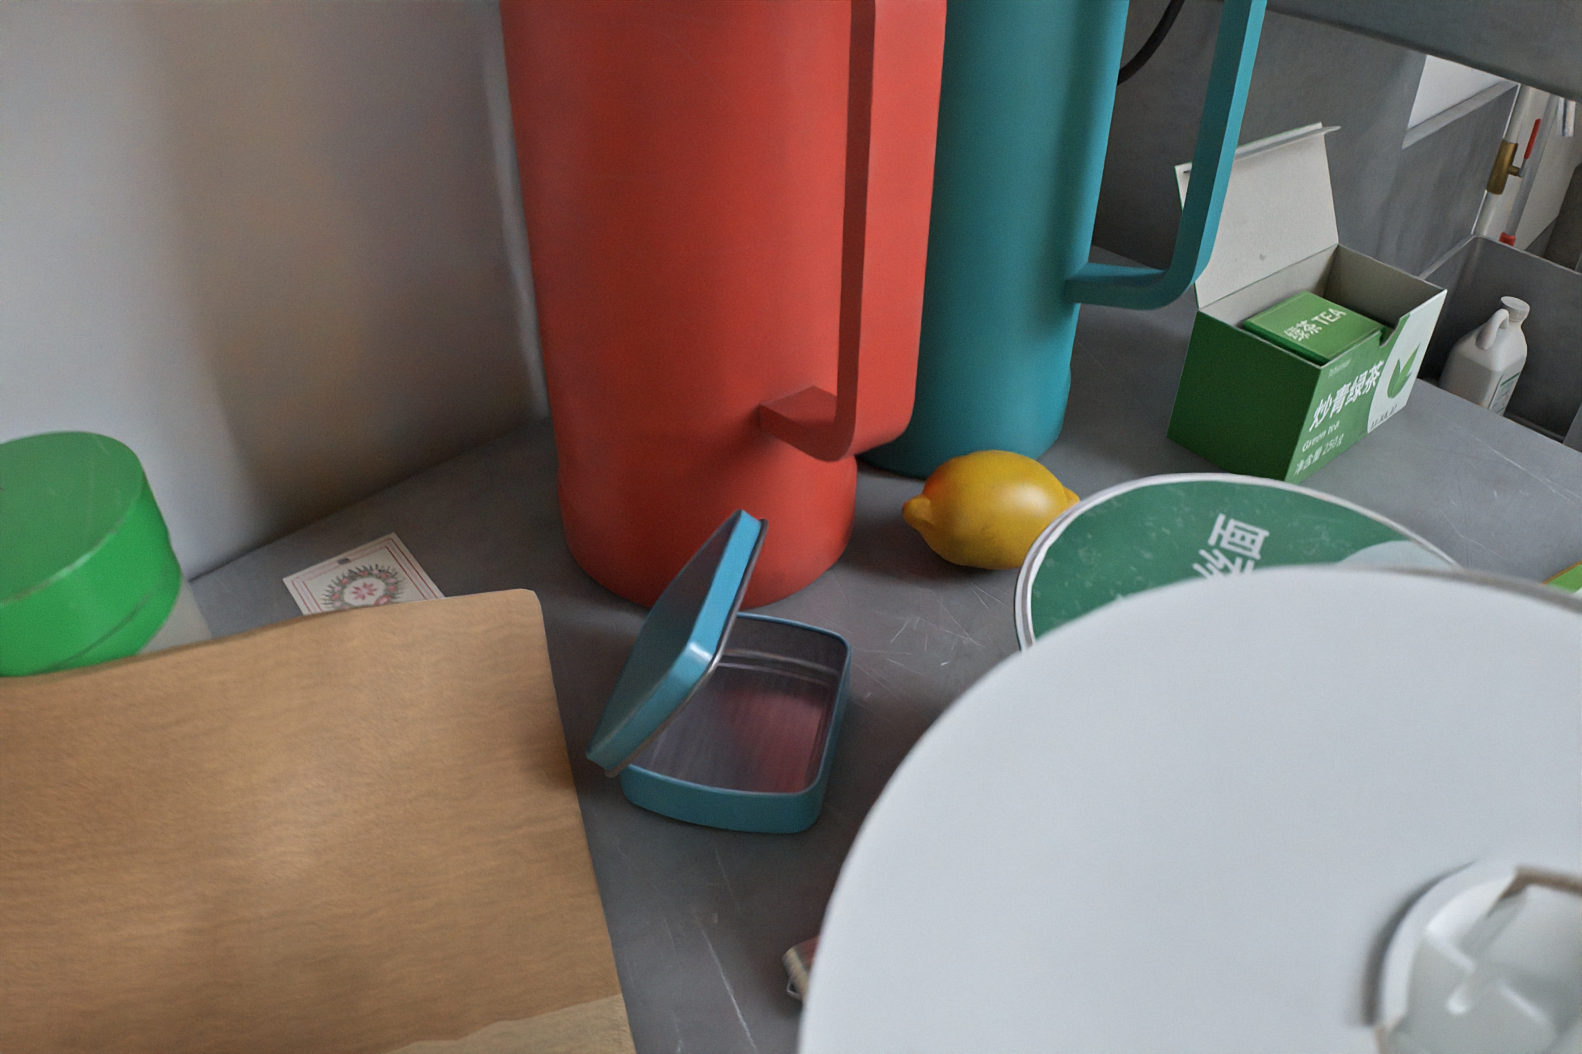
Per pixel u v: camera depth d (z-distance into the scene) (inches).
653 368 13.90
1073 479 19.63
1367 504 19.23
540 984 11.61
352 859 12.48
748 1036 11.39
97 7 12.73
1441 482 19.85
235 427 17.15
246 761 11.94
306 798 12.53
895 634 16.39
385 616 13.30
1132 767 4.46
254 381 17.04
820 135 12.67
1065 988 3.66
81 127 13.33
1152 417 21.35
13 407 14.32
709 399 14.17
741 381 14.11
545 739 13.87
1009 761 4.48
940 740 4.56
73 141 13.33
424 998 11.39
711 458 14.76
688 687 12.04
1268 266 20.26
